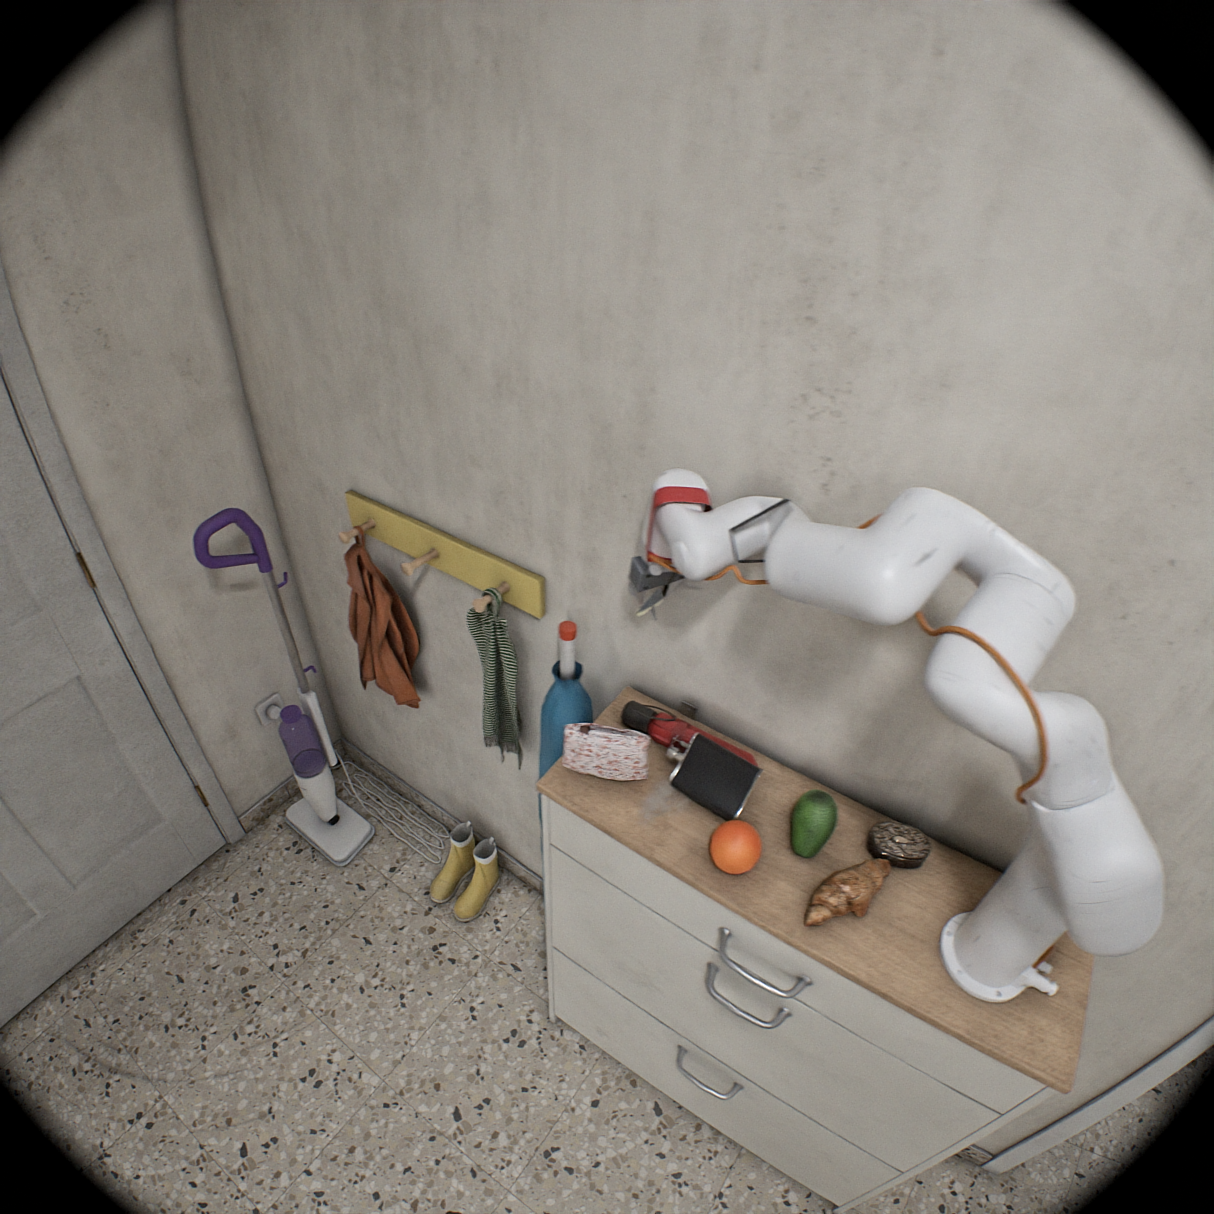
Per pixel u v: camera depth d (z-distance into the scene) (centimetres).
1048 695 54.1
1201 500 59.2
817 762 106.9
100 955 168.6
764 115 65.3
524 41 74.8
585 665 129.4
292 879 193.4
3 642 125.8
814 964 86.7
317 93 96.3
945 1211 130.4
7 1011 147.3
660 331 85.3
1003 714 51.8
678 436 91.7
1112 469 63.1
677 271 79.9
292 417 146.3
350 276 113.0
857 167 63.1
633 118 73.0
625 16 67.2
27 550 124.3
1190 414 56.4
